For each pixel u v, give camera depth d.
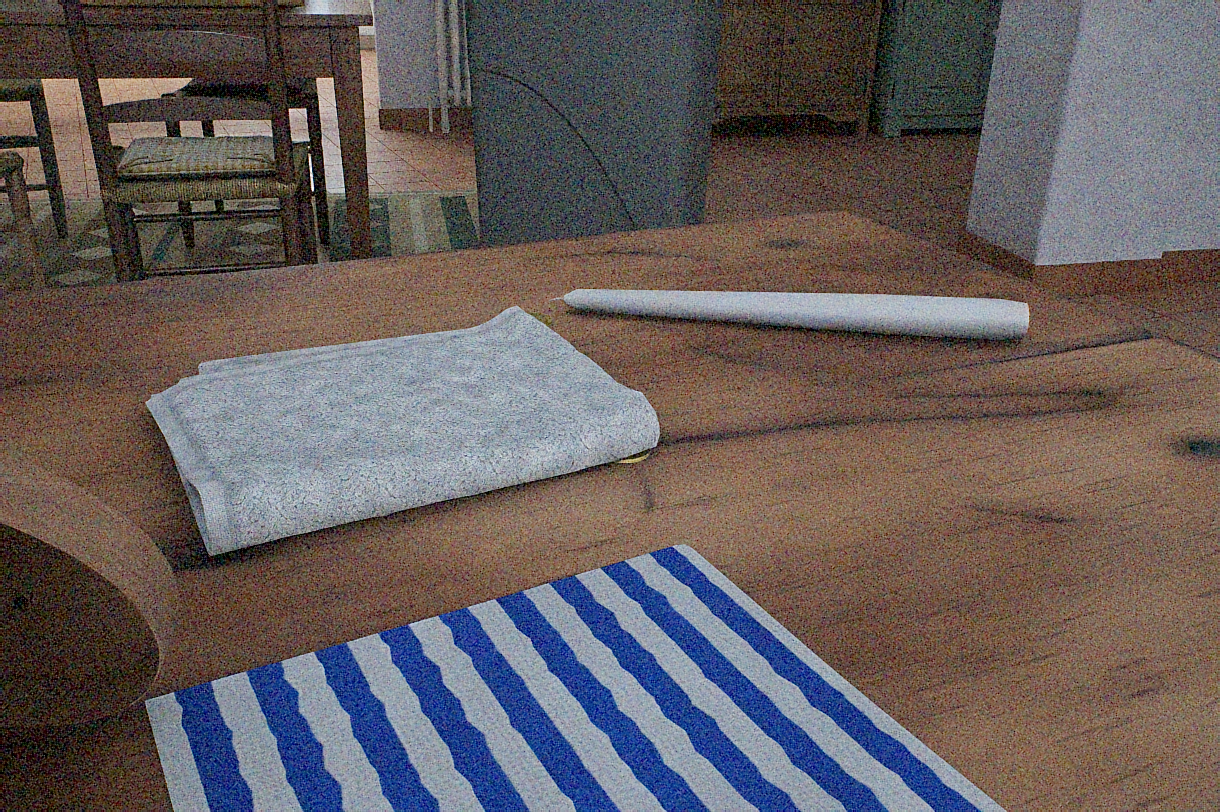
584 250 0.716
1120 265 3.132
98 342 0.551
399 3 5.021
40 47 2.395
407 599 0.355
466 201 3.986
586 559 0.378
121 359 0.532
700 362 0.543
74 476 0.426
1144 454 0.461
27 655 0.297
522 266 0.682
